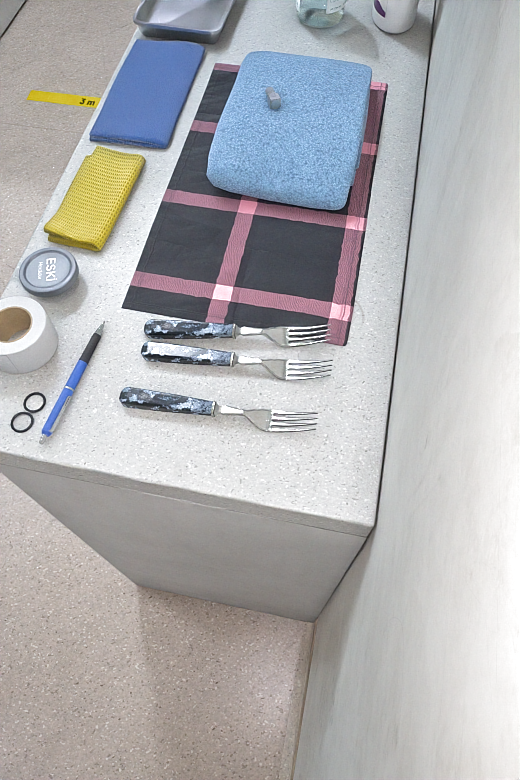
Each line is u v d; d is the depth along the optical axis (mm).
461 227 365
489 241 285
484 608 199
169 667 1168
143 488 554
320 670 846
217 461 541
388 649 358
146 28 823
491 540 205
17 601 1229
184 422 559
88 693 1148
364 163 715
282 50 821
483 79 376
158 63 795
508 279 241
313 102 688
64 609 1221
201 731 1116
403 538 375
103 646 1187
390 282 632
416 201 666
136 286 633
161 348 582
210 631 1198
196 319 612
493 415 229
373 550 509
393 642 347
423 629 279
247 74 712
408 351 511
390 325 607
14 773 1087
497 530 200
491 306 260
